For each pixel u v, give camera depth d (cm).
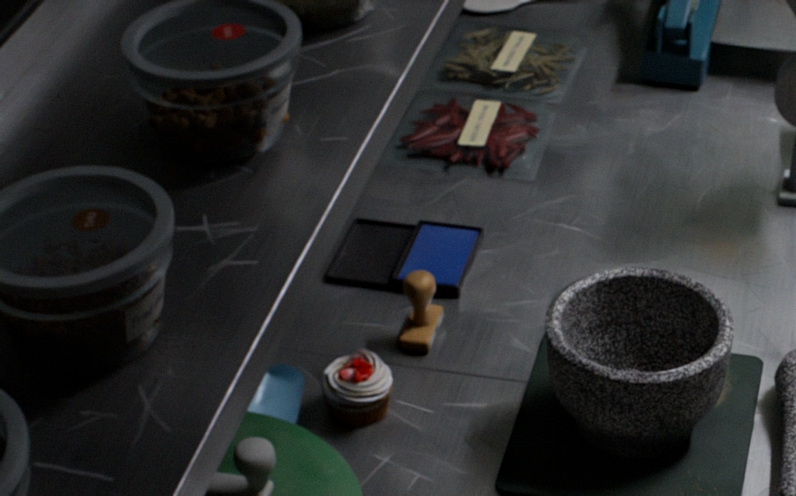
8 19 116.7
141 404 88.7
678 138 201.1
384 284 173.3
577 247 182.2
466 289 174.9
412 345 165.4
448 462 154.5
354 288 173.6
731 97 209.6
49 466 84.3
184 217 102.3
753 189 193.7
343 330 168.1
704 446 158.1
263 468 117.8
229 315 95.2
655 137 200.9
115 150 107.7
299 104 113.6
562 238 183.3
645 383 146.7
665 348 161.8
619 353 161.8
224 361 92.0
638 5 227.0
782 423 159.4
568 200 189.1
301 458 128.0
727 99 209.1
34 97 112.2
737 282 179.5
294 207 104.0
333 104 113.9
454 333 169.1
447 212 185.5
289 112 112.7
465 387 162.8
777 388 162.1
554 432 158.0
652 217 187.7
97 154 107.2
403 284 173.1
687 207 189.8
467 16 221.3
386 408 158.5
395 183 189.2
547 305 173.9
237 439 128.7
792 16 217.0
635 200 190.1
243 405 92.5
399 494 150.7
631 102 206.8
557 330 150.8
